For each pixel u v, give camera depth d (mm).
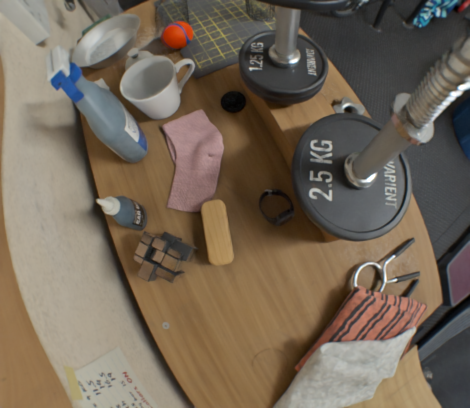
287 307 404
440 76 103
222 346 400
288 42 300
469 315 949
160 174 458
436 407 318
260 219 432
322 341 368
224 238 397
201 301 416
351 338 350
